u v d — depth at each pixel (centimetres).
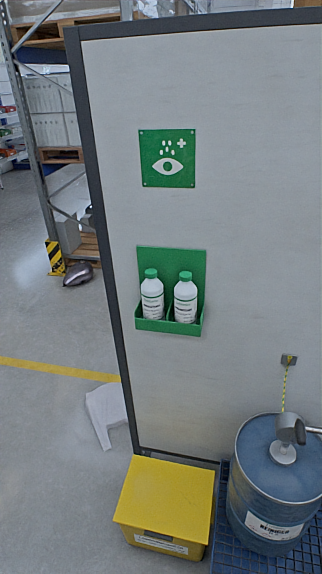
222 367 123.1
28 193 632.7
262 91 72.2
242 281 100.5
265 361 116.5
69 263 380.0
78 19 245.2
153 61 73.8
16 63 261.5
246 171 82.5
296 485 100.4
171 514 134.3
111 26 71.7
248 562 134.5
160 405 145.2
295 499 97.1
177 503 137.8
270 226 88.9
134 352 129.7
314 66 67.5
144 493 141.8
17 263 391.1
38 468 182.9
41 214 529.4
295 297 99.3
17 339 276.1
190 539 126.6
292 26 64.7
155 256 102.1
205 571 140.8
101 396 213.3
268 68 69.5
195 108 77.2
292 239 89.5
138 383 140.1
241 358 118.3
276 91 71.5
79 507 165.1
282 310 103.0
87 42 74.6
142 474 148.7
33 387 232.0
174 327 105.0
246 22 65.9
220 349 118.3
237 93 73.5
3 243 441.8
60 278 356.8
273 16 64.3
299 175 80.0
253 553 137.1
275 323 106.3
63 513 163.0
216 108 76.2
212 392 132.3
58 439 197.5
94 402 210.9
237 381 125.4
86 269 338.9
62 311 306.3
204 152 82.3
